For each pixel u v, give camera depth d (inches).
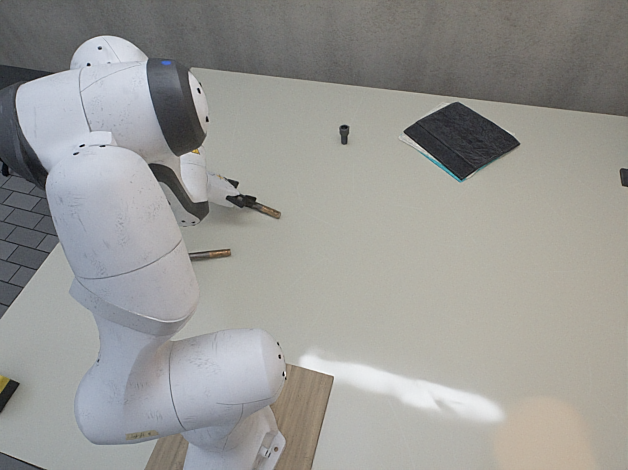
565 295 35.73
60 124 15.20
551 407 30.66
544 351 33.07
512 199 42.19
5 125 15.13
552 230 39.68
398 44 56.51
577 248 38.35
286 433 30.53
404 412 31.14
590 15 46.80
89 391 17.93
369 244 40.17
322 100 53.68
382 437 30.25
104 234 14.10
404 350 33.88
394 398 31.77
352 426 30.82
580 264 37.37
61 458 30.89
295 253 40.14
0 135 15.22
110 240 14.21
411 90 61.59
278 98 54.55
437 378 32.42
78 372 34.66
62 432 31.96
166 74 15.84
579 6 46.43
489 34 51.80
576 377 31.77
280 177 46.18
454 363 33.00
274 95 54.99
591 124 47.75
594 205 41.06
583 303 35.20
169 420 18.07
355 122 50.73
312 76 65.04
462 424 30.40
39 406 33.24
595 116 48.48
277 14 58.46
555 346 33.25
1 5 73.34
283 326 35.82
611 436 29.30
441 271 37.91
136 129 15.86
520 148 46.29
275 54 63.89
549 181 43.24
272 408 31.62
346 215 42.43
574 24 48.01
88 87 15.34
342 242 40.52
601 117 48.31
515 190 42.84
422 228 40.84
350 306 36.49
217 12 61.15
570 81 53.36
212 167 47.84
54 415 32.75
